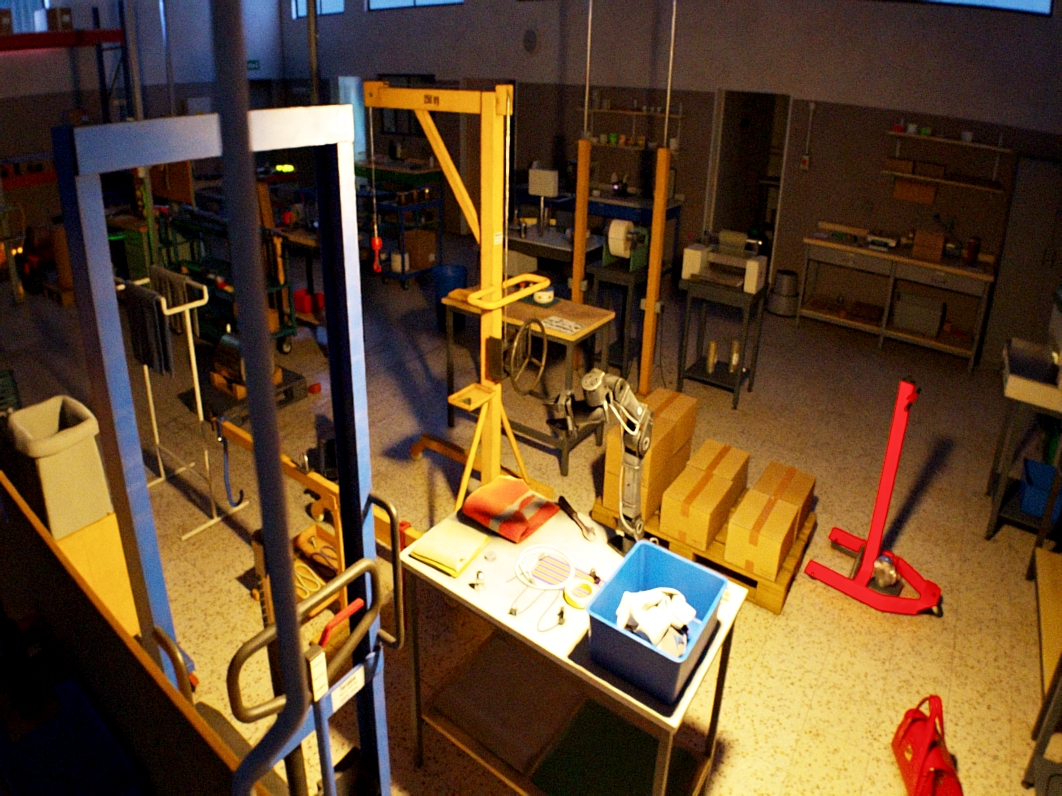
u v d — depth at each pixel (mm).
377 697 1851
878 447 5082
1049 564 3451
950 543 3997
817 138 7536
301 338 6830
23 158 9045
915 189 6848
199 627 3260
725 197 9033
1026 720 2797
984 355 6604
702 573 2042
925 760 2413
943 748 2497
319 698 1482
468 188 11129
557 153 9738
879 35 6851
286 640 497
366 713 1953
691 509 3628
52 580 910
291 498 4288
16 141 9373
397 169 10799
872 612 3464
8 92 9119
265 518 463
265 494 457
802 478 3899
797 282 8093
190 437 4952
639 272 5747
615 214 8619
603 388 1940
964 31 6331
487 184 3155
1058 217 5875
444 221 11439
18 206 7297
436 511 4203
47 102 9632
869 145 7206
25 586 1083
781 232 8065
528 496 2635
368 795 1994
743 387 6020
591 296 8383
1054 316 3916
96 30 9063
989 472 4769
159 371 3655
